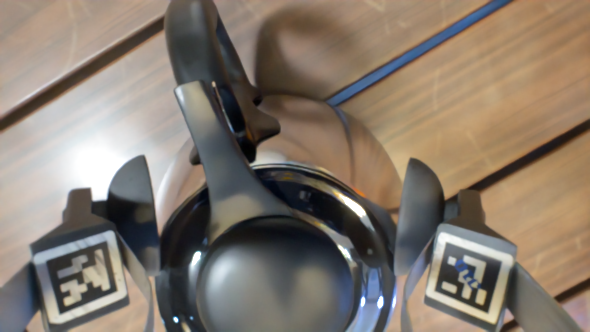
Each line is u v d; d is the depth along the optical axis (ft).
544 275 0.899
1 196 0.875
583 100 0.853
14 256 0.892
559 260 0.895
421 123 0.858
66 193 0.875
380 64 0.844
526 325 0.315
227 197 0.436
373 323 0.475
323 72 0.845
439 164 0.869
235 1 0.828
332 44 0.838
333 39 0.837
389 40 0.838
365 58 0.842
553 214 0.883
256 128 0.514
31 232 0.885
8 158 0.866
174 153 0.865
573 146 0.865
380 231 0.463
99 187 0.873
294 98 0.709
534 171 0.871
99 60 0.859
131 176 0.412
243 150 0.487
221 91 0.471
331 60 0.842
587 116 0.858
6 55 0.840
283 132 0.531
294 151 0.489
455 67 0.844
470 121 0.858
